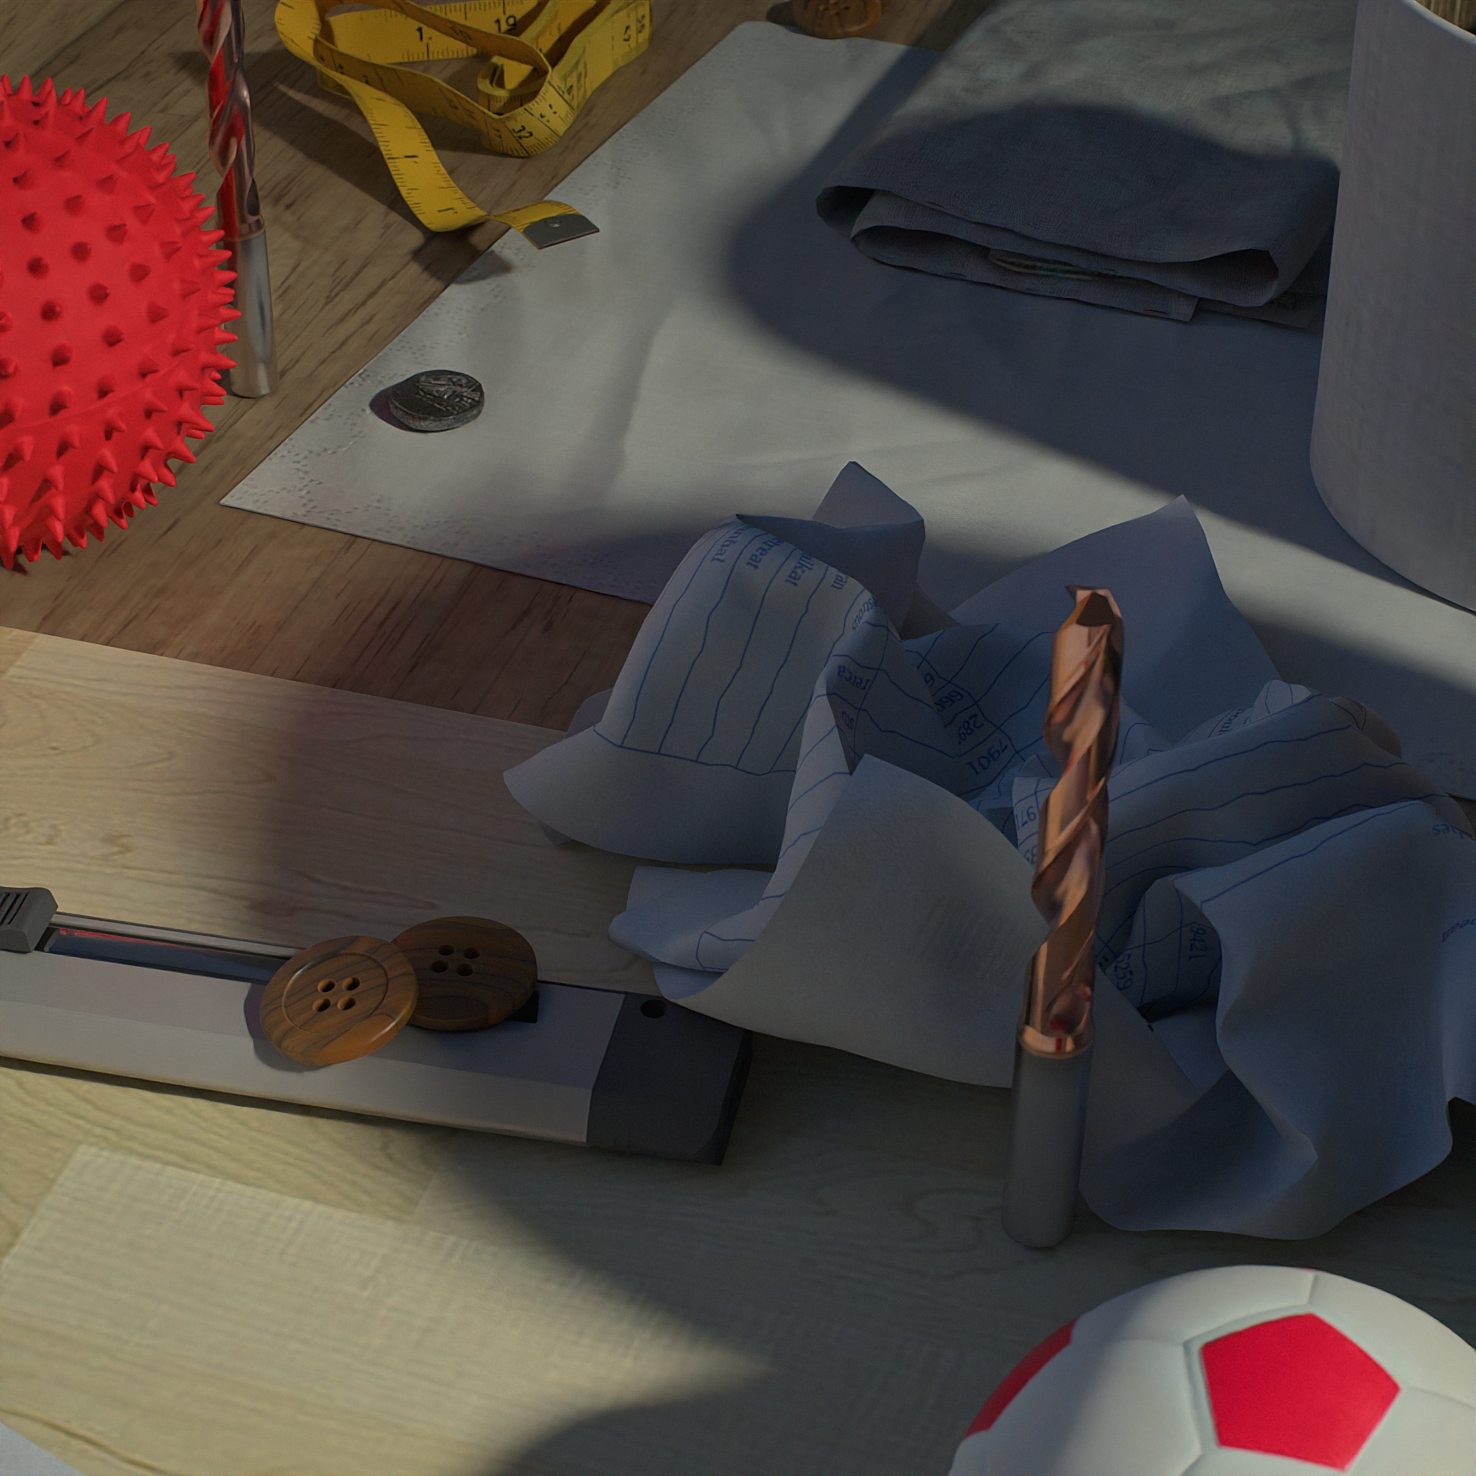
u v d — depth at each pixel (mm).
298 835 465
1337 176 618
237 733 487
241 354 572
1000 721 447
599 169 659
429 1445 364
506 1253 392
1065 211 616
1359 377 517
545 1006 415
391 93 684
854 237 621
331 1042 402
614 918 432
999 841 378
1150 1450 280
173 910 449
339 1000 409
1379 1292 303
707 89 696
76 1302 383
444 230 628
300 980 414
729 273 619
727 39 721
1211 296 598
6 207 478
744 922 416
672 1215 397
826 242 630
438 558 531
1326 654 505
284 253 630
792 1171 404
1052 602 504
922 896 383
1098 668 338
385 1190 401
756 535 427
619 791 433
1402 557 521
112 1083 418
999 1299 385
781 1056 423
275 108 692
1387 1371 285
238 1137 409
